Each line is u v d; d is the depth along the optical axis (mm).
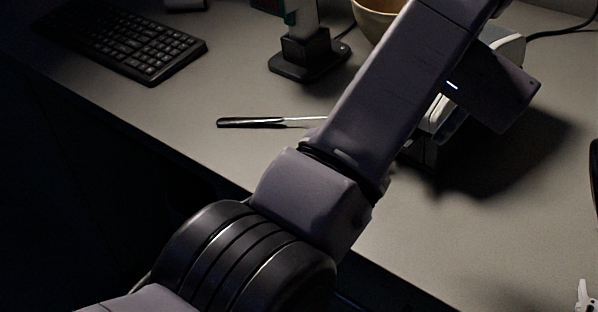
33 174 1788
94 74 1141
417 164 866
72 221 1802
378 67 461
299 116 988
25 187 1947
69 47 1210
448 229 795
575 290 712
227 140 967
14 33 1282
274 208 433
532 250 757
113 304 360
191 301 393
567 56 1018
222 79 1083
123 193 1737
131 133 1044
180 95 1064
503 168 859
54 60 1191
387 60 462
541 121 916
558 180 832
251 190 884
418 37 468
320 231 421
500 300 714
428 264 760
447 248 774
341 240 452
